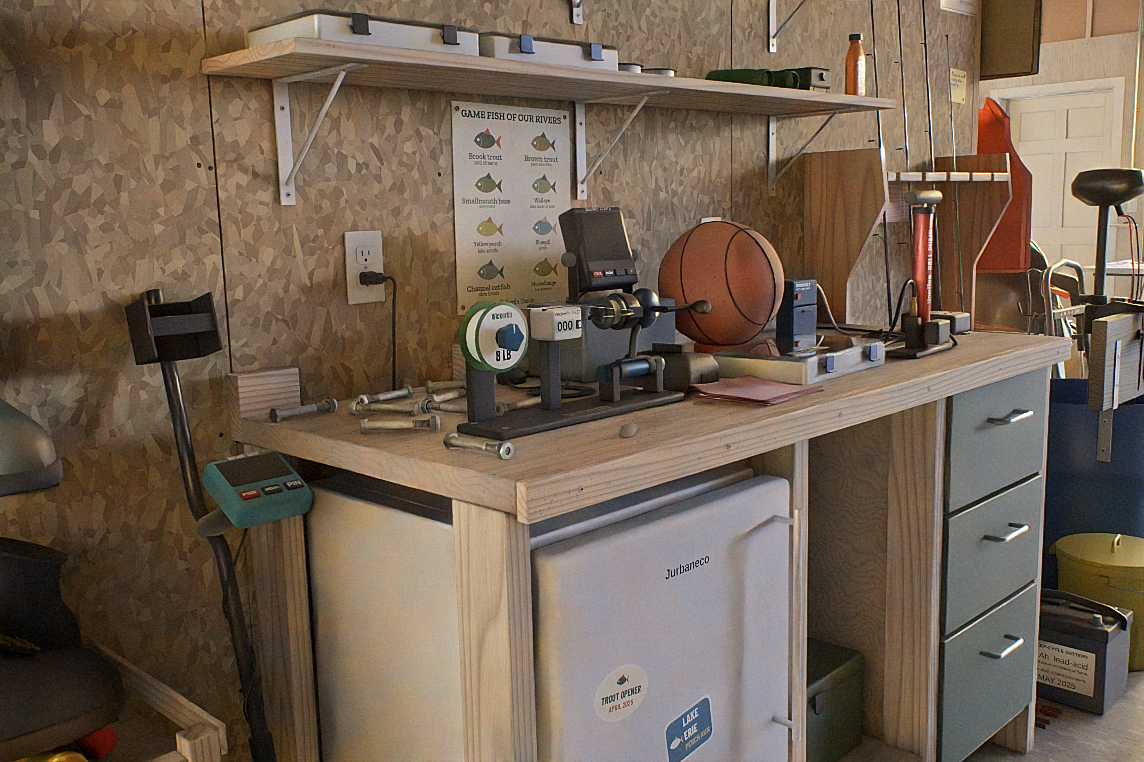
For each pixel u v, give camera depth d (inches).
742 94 77.42
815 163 99.71
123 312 56.86
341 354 66.68
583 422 56.08
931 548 74.46
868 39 106.66
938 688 77.28
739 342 79.50
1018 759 89.89
